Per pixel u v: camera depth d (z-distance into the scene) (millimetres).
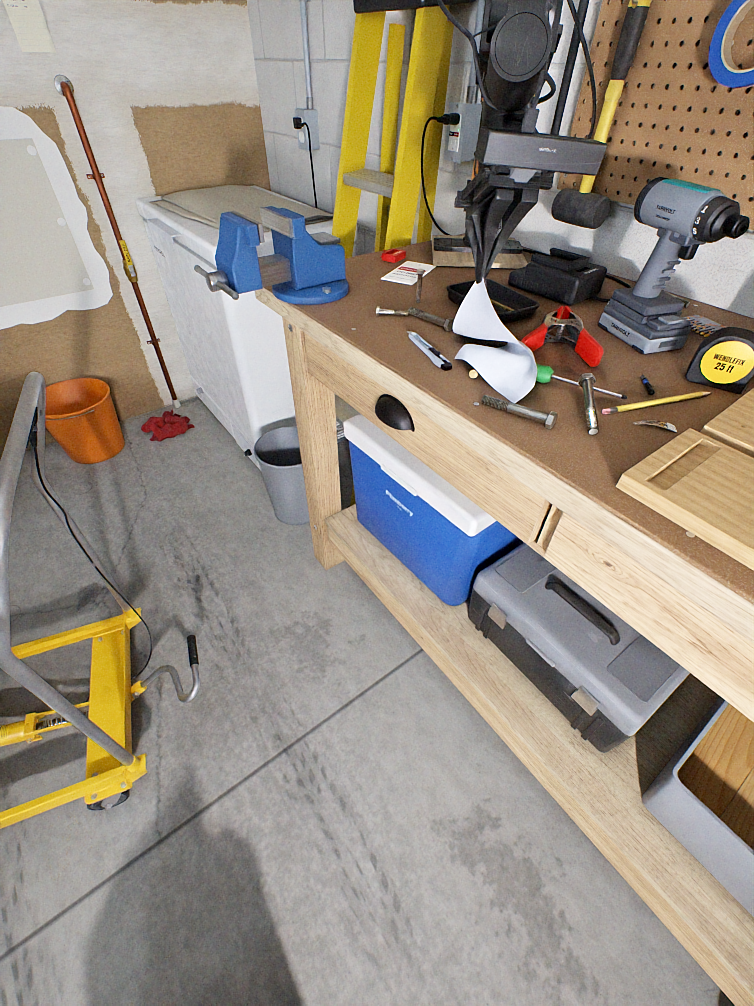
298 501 1555
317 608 1402
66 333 1786
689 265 853
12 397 1800
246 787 1055
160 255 1683
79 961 849
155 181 1683
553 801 1043
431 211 1204
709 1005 820
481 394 608
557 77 899
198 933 878
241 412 1686
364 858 964
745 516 422
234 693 1211
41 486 873
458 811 1027
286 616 1381
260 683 1231
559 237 1028
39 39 1328
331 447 1183
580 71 864
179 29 1494
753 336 586
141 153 1614
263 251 1314
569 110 906
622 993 829
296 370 1022
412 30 1106
